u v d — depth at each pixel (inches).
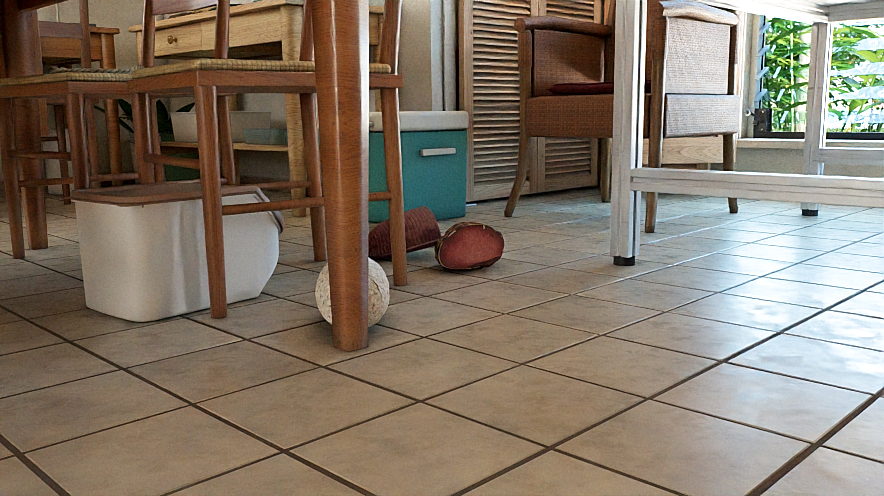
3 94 75.19
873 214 104.30
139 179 66.12
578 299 59.61
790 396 39.04
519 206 118.08
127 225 53.17
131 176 87.34
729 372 42.73
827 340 48.32
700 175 65.52
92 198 54.68
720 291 61.82
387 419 36.78
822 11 97.45
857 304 57.03
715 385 40.75
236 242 59.12
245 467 31.96
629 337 49.50
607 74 114.92
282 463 32.29
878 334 49.45
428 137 100.18
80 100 67.20
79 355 47.27
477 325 52.75
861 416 36.41
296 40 104.99
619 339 49.29
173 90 60.48
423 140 99.63
